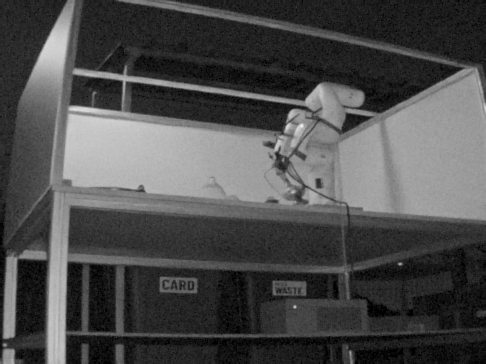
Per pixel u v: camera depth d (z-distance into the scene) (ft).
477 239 9.413
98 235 9.059
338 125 8.417
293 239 9.571
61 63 7.399
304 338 8.062
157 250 10.286
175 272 11.991
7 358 9.496
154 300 11.657
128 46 12.815
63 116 7.061
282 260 11.489
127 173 11.588
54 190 6.715
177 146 12.167
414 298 16.583
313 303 9.658
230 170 12.426
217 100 16.794
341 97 8.472
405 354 16.041
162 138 12.104
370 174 12.390
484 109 9.819
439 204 10.572
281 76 14.872
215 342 9.025
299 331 9.404
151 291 11.689
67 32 7.456
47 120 7.602
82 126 11.560
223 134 12.645
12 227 9.310
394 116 11.972
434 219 8.560
